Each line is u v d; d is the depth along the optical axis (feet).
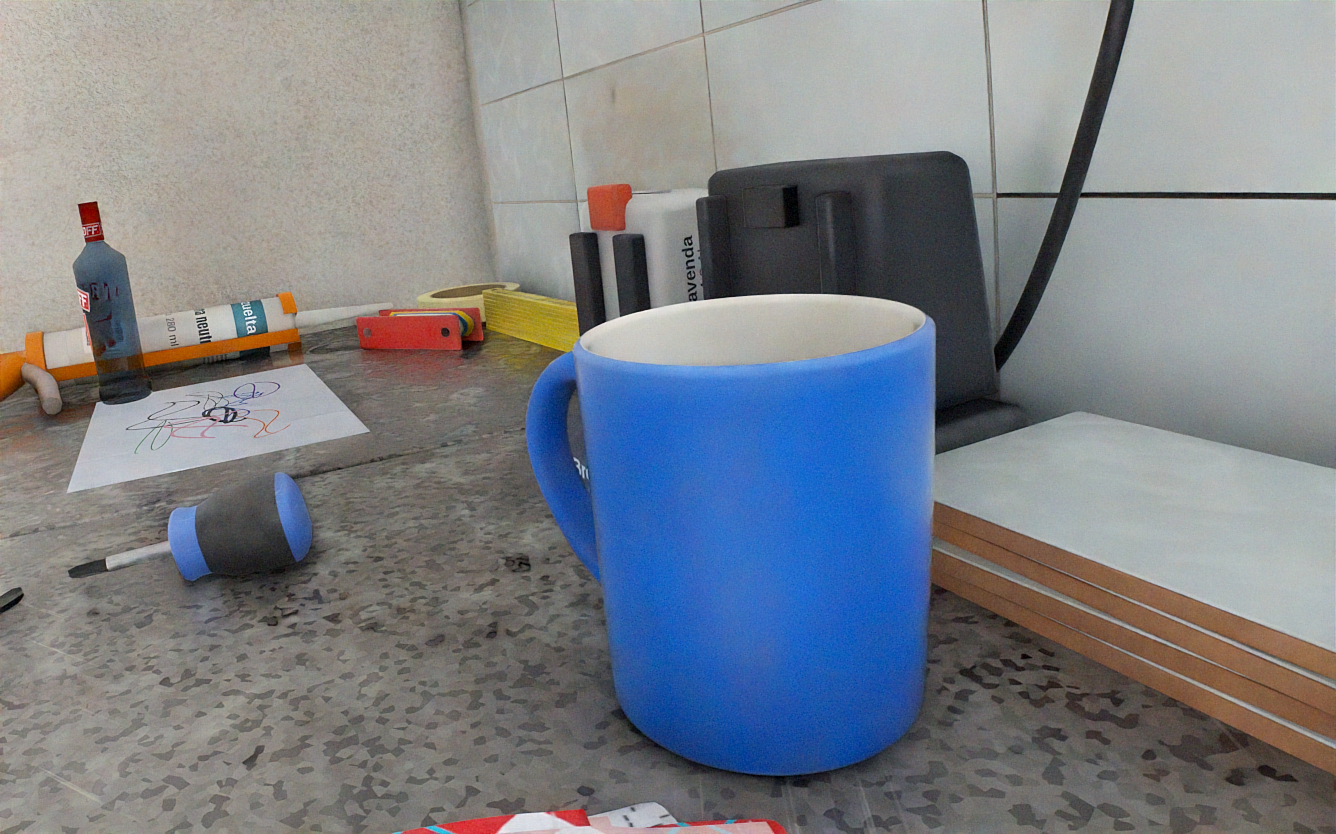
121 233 2.873
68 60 2.752
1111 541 0.678
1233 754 0.532
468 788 0.653
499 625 0.893
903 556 0.577
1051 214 1.075
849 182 0.997
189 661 0.900
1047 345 1.114
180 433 1.840
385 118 3.053
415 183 3.115
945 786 0.570
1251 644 0.539
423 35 3.047
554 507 0.853
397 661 0.850
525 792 0.640
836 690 0.580
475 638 0.874
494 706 0.755
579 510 0.850
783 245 1.127
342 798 0.660
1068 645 0.691
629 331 0.760
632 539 0.627
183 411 2.038
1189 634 0.584
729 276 1.236
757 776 0.617
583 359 0.642
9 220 2.773
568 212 2.468
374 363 2.292
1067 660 0.676
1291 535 0.625
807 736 0.589
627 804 0.611
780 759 0.596
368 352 2.452
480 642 0.865
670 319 0.777
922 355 0.562
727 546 0.573
